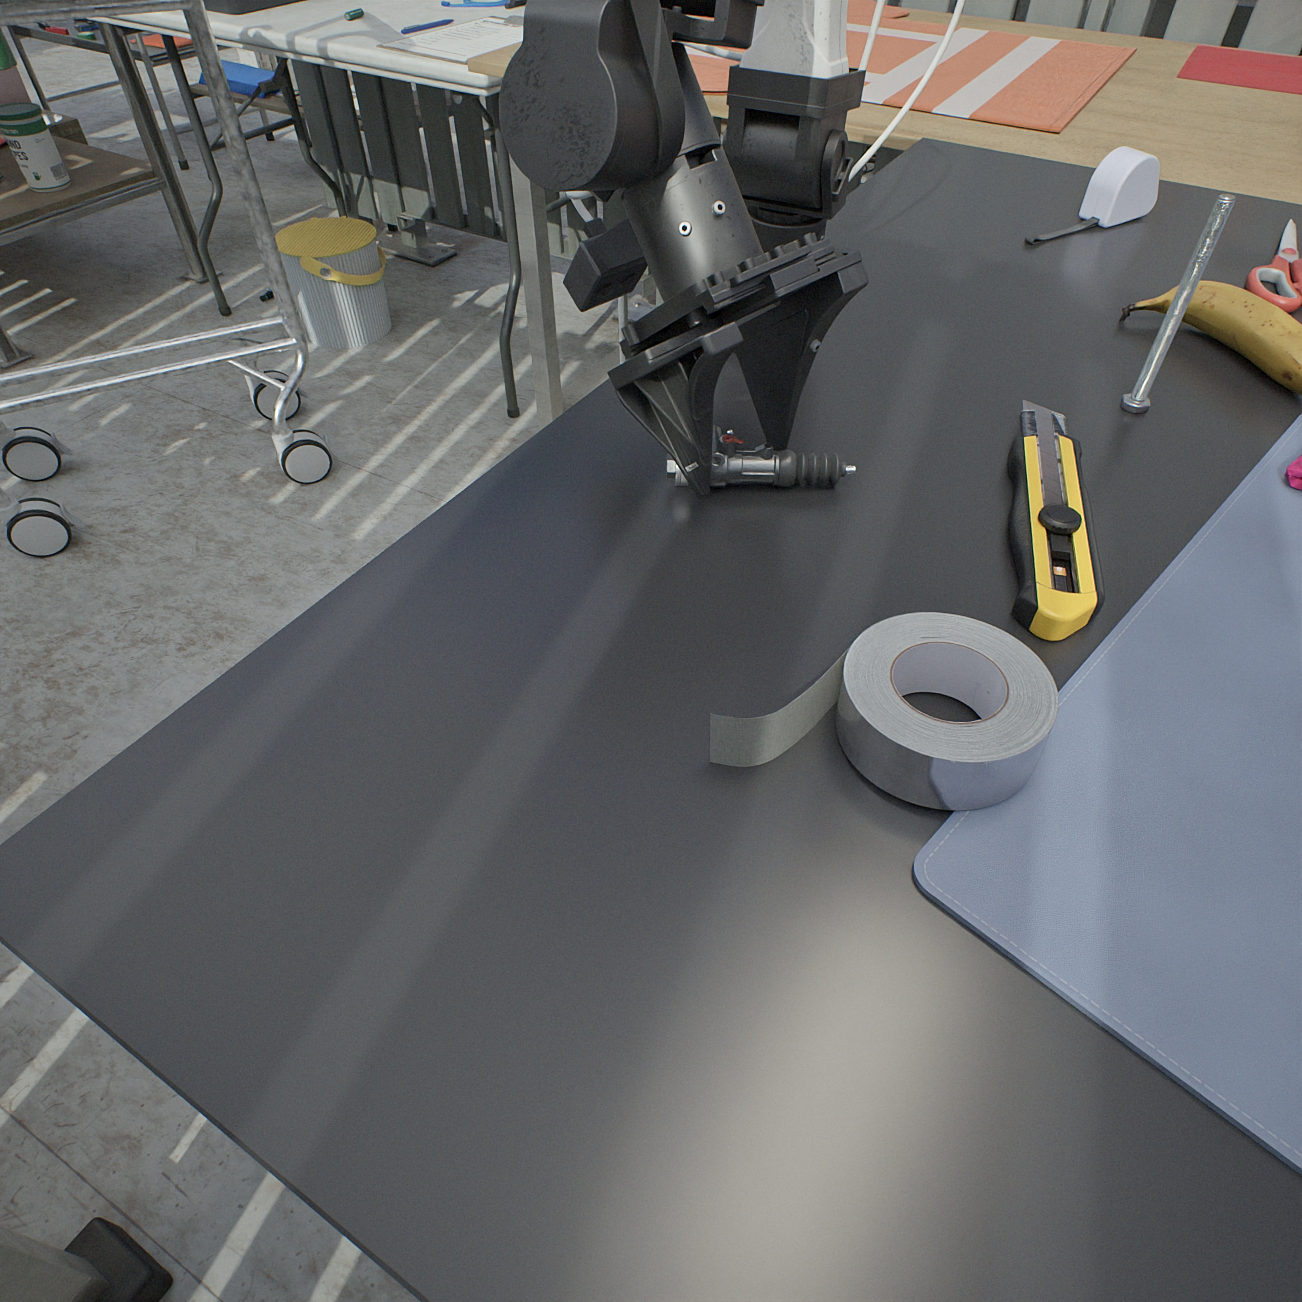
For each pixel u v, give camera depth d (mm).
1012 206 860
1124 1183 274
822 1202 270
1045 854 351
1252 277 722
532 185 1492
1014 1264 259
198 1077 293
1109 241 800
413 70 1616
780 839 359
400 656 429
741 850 355
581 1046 301
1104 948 324
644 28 354
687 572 475
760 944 328
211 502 1882
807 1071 296
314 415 2129
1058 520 470
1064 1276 257
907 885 345
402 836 359
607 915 335
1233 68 1360
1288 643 436
